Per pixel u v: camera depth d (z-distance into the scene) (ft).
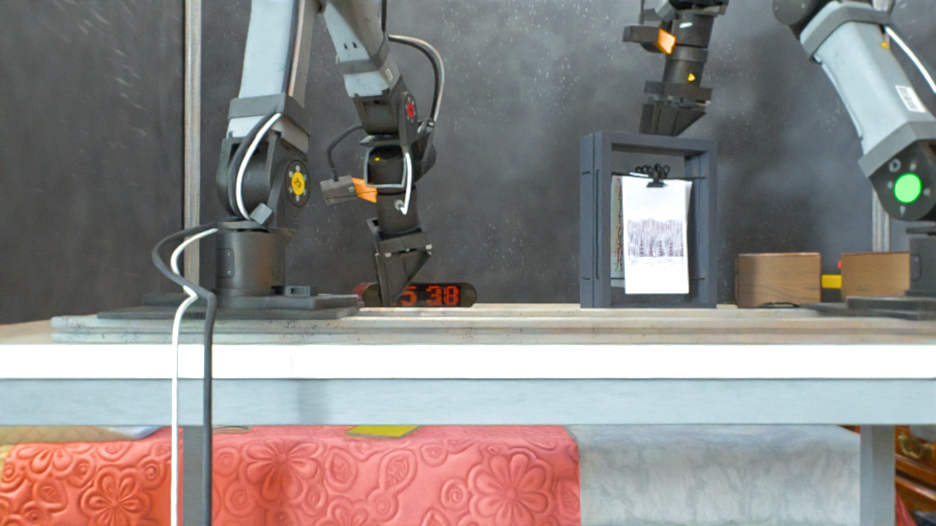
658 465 4.588
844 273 3.374
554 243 4.167
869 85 2.316
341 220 4.147
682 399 1.856
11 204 2.452
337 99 4.151
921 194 2.132
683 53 3.298
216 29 4.133
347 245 4.145
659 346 1.826
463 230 4.160
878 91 2.290
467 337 1.849
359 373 1.802
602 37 4.196
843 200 4.221
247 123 2.096
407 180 2.989
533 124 4.172
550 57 4.175
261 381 1.828
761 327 1.869
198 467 3.935
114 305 3.216
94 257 3.013
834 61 2.450
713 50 4.198
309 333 1.842
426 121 3.045
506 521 4.574
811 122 4.224
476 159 4.169
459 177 4.161
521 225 4.172
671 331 1.875
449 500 4.584
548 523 4.581
